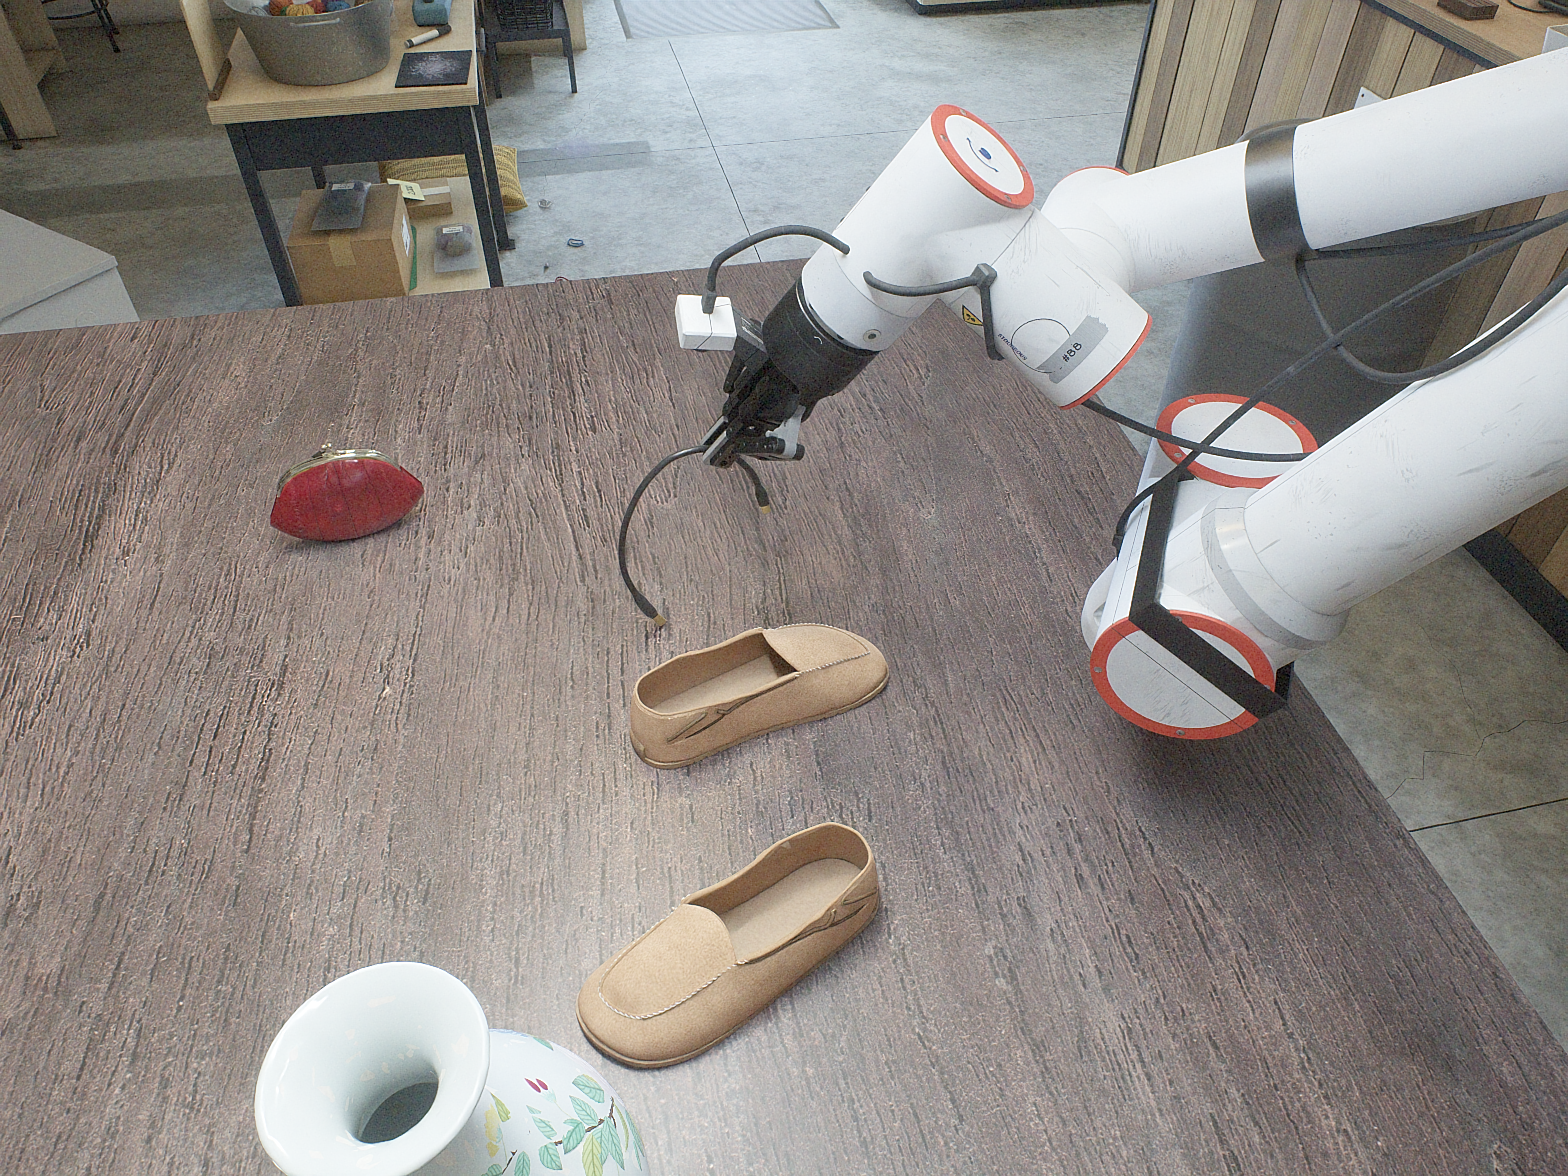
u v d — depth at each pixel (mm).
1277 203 678
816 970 750
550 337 1323
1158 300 3187
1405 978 748
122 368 1271
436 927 772
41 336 1319
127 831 826
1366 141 650
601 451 1163
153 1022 722
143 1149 666
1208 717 751
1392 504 619
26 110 3893
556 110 4175
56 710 909
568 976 746
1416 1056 710
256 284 3226
